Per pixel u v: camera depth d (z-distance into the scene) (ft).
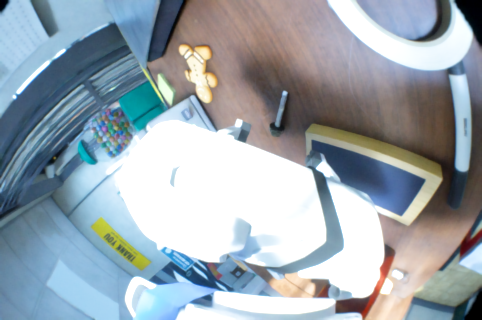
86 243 6.876
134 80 3.231
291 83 0.517
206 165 0.296
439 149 0.199
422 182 0.255
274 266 0.337
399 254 0.483
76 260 5.030
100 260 7.035
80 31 0.995
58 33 0.700
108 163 8.006
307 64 0.421
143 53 0.752
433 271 0.268
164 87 1.312
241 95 0.756
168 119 0.971
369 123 0.381
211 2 0.449
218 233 0.187
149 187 0.206
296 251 0.233
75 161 5.051
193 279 20.303
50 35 0.609
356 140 0.419
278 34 0.409
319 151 0.546
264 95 0.652
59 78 0.998
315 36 0.334
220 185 0.285
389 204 0.397
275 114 0.681
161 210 0.188
